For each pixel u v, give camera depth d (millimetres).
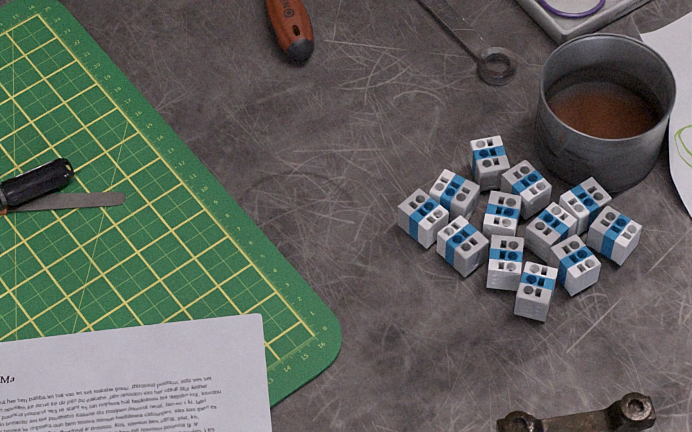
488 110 972
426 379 868
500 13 1016
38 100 982
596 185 908
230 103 981
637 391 860
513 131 962
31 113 976
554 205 901
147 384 866
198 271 907
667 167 944
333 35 1010
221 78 993
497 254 883
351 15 1019
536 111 970
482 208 931
